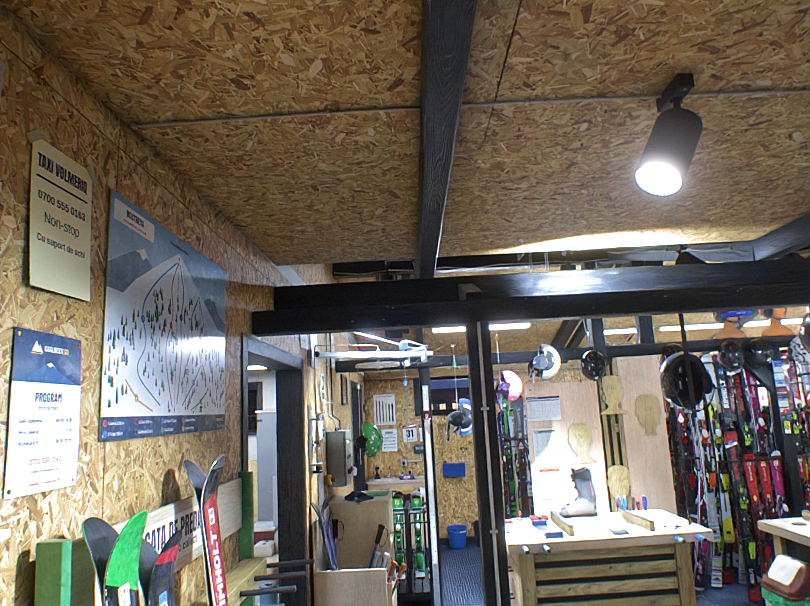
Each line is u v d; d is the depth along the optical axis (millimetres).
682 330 2566
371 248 2791
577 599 3594
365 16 1088
